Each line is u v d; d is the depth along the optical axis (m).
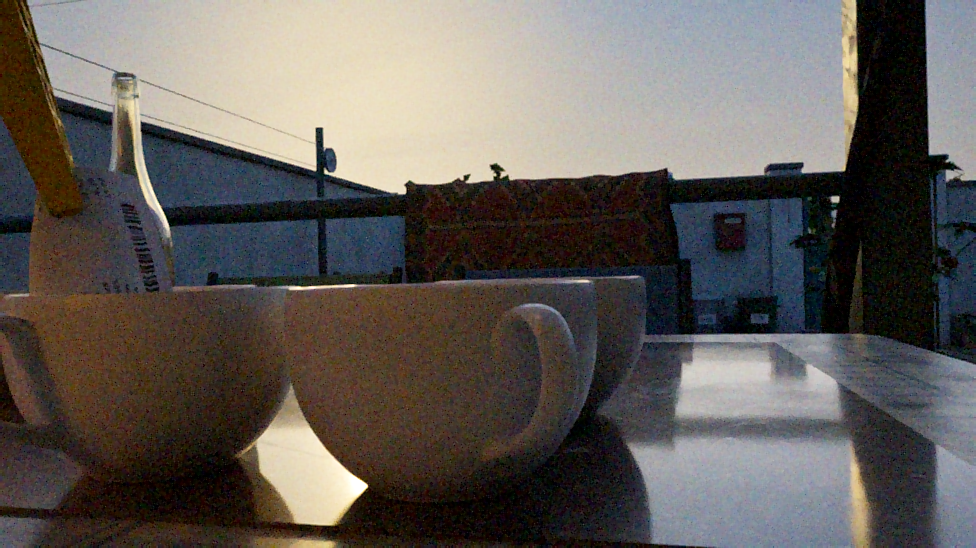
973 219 7.136
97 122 3.323
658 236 1.260
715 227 7.670
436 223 1.349
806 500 0.218
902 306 1.158
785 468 0.253
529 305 0.191
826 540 0.186
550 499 0.225
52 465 0.283
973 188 7.133
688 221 7.741
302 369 0.217
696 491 0.229
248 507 0.224
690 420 0.337
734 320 7.642
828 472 0.246
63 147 0.252
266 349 0.257
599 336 0.318
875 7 1.163
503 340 0.198
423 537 0.200
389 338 0.199
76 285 0.254
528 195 1.311
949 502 0.213
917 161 1.151
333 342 0.206
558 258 1.298
